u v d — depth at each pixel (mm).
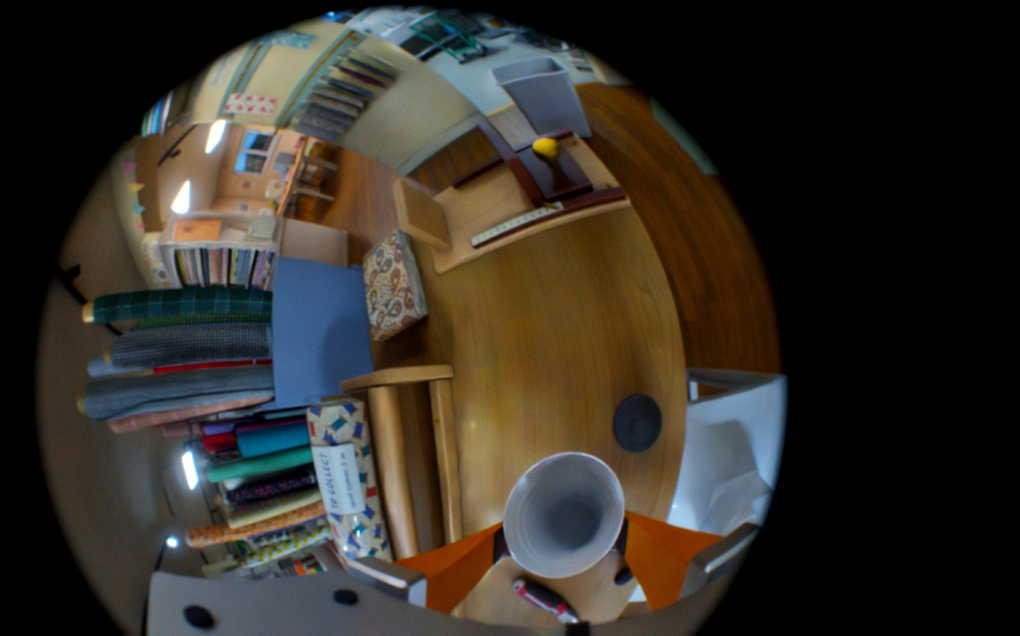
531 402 242
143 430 1197
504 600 259
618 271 143
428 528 391
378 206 1667
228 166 2073
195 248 1089
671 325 107
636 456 146
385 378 275
